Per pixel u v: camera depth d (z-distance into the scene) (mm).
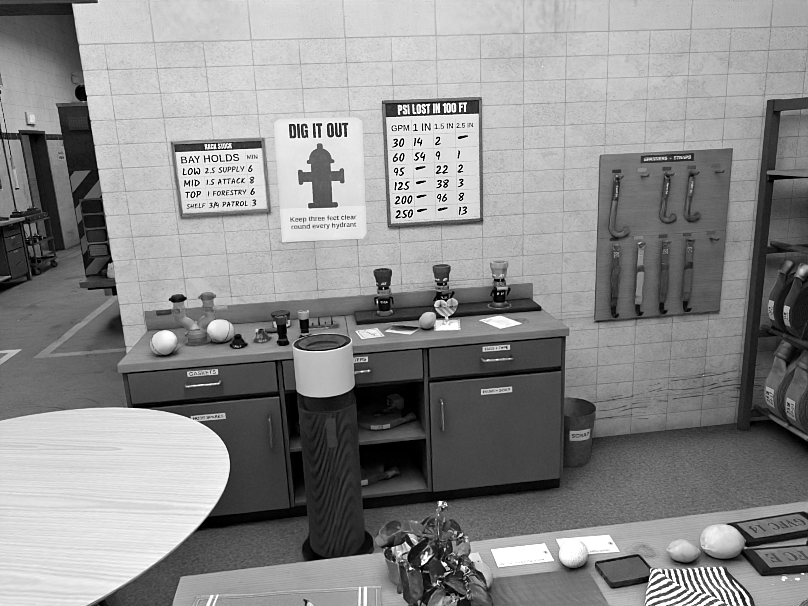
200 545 2903
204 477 1991
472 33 3128
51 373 5271
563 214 3408
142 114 3017
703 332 3685
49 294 8251
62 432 2358
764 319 3718
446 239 3356
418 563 1174
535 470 3141
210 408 2847
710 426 3834
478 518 3015
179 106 3030
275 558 2789
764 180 3404
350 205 3245
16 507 1868
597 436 3757
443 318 3226
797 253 3645
